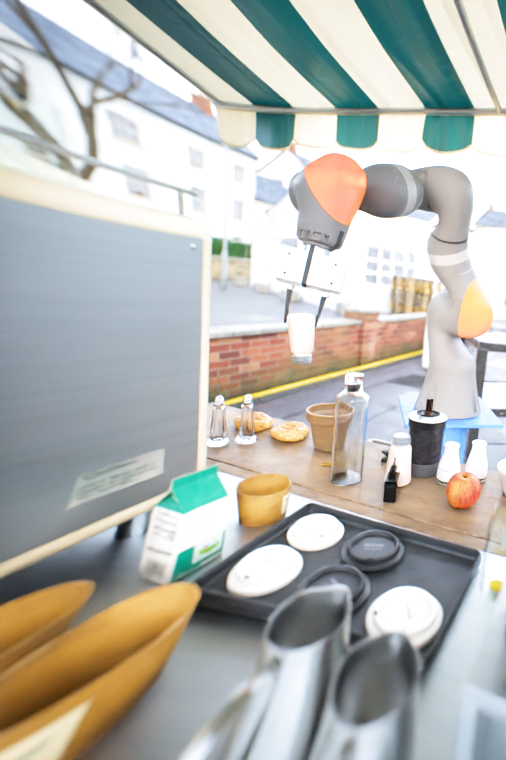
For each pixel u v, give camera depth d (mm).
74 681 490
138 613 499
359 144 1659
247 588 552
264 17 1271
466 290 1338
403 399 1564
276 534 669
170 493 578
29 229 495
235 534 668
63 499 557
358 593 552
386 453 989
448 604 573
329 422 977
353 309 5602
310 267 883
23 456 524
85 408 543
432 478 943
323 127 1695
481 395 2294
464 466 1025
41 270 502
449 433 1449
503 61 1239
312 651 375
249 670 475
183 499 572
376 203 1024
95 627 486
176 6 1380
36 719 422
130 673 446
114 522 605
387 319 6191
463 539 732
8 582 625
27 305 499
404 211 1067
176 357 615
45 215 501
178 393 626
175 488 572
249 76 1563
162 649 460
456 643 516
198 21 1394
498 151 1513
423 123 1567
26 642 480
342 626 395
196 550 589
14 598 602
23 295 497
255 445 991
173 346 608
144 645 503
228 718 349
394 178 1009
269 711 373
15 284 493
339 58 1344
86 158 536
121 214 544
